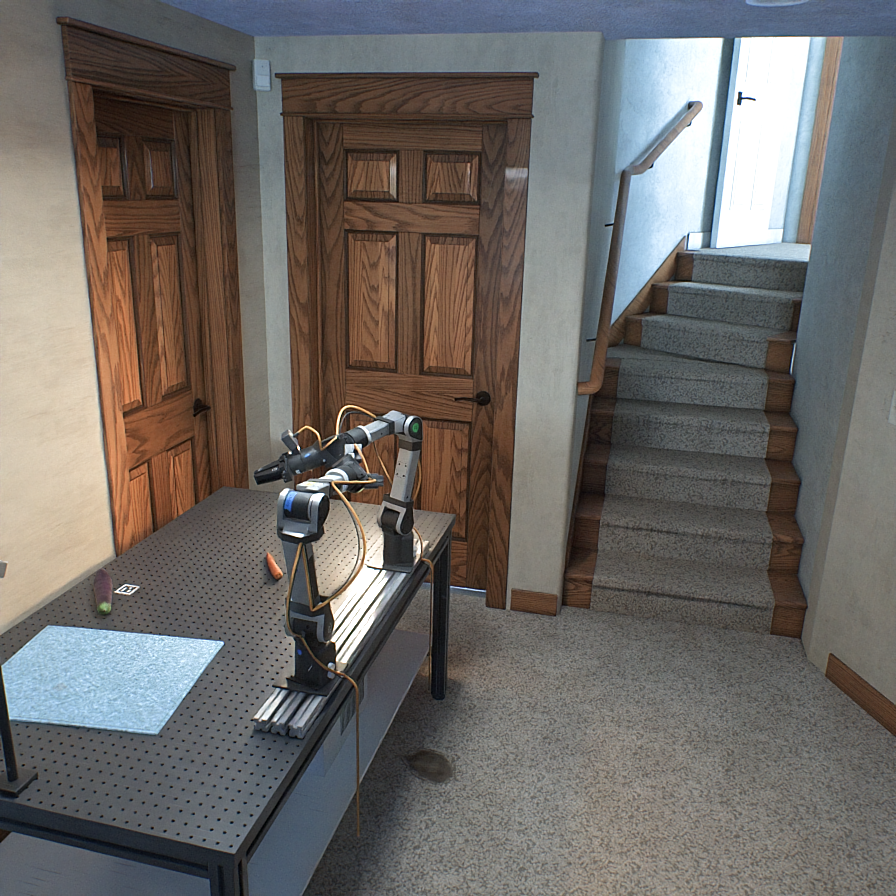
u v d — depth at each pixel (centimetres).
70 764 159.6
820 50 588.2
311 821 211.7
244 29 309.3
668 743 282.3
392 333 357.3
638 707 301.5
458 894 220.0
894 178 279.9
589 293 356.1
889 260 283.6
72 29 223.6
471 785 260.0
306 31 309.9
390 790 256.9
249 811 149.0
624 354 470.8
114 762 160.5
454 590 384.6
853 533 306.7
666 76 471.3
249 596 225.7
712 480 393.8
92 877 193.0
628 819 247.8
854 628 308.3
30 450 226.5
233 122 314.9
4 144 207.1
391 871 226.7
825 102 591.0
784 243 621.7
